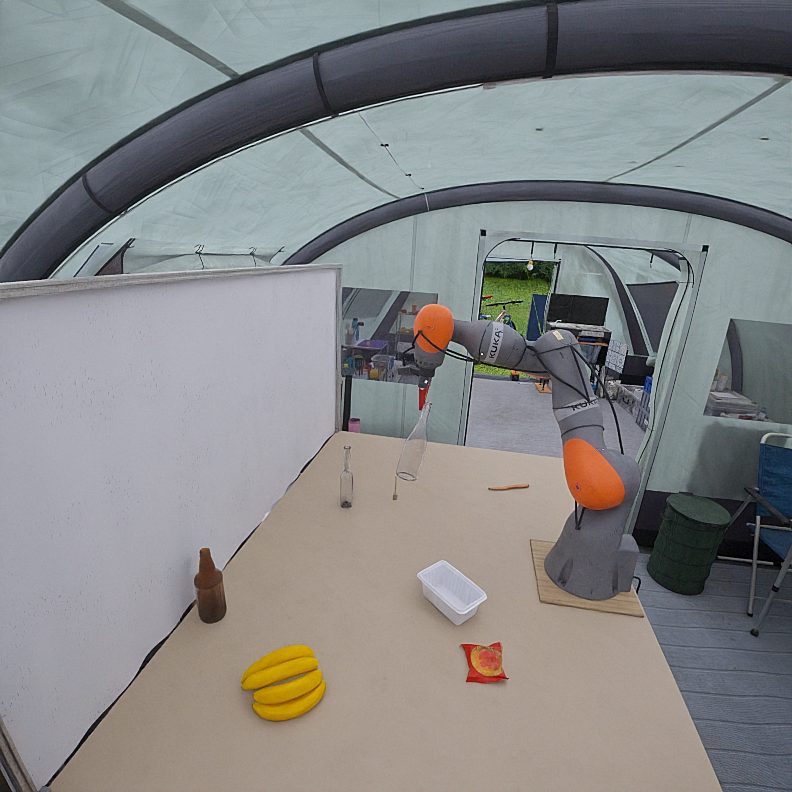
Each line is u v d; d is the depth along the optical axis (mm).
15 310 617
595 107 1094
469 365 2699
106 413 822
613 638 1137
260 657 1032
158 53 616
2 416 619
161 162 823
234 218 1545
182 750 813
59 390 711
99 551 829
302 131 1066
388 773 802
